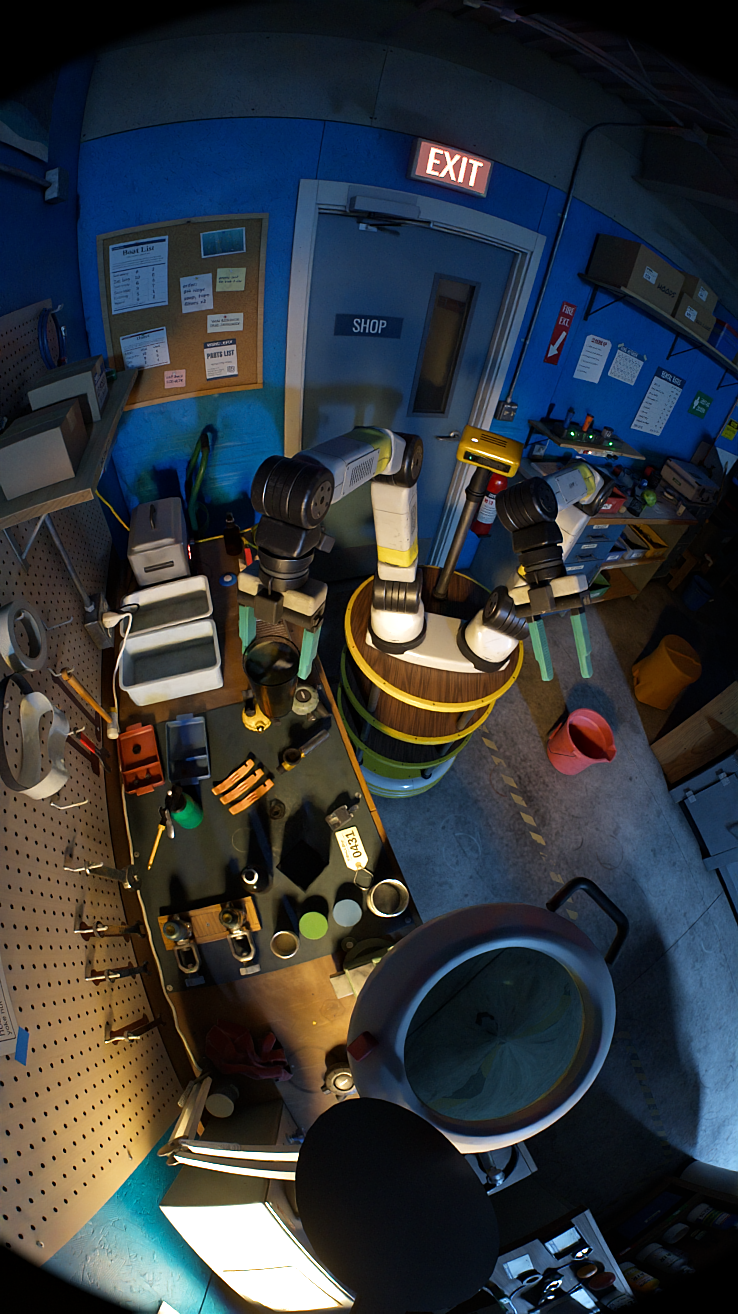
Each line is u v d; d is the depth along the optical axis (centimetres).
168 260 76.2
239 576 49.6
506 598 98.7
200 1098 33.6
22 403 48.5
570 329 141.7
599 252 99.4
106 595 104.7
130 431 124.5
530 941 20.7
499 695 113.9
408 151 60.2
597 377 169.9
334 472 43.3
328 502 44.1
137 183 46.0
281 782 91.1
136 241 64.9
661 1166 61.0
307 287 103.6
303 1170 7.0
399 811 180.1
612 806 192.3
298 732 98.8
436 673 114.9
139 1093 31.3
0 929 26.4
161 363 107.4
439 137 54.7
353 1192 6.7
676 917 156.6
